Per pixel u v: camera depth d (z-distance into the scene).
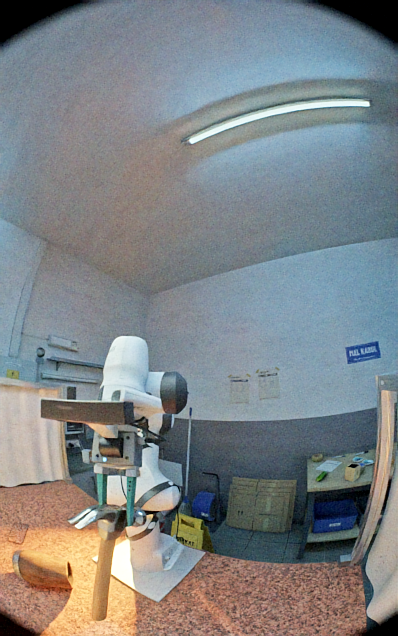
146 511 0.408
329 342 1.571
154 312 2.716
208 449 1.865
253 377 1.855
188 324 2.383
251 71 0.355
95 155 0.811
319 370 1.561
